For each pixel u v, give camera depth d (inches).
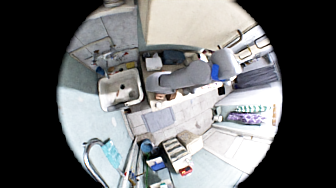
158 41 5.49
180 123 61.95
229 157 25.85
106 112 23.54
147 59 21.63
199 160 33.46
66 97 5.98
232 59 4.15
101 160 9.54
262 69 47.79
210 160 29.66
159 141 53.37
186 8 2.52
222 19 3.16
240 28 3.69
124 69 24.32
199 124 68.66
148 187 18.96
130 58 23.57
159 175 28.02
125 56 21.10
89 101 14.30
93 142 8.68
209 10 2.54
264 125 23.94
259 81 55.87
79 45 6.69
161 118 56.95
